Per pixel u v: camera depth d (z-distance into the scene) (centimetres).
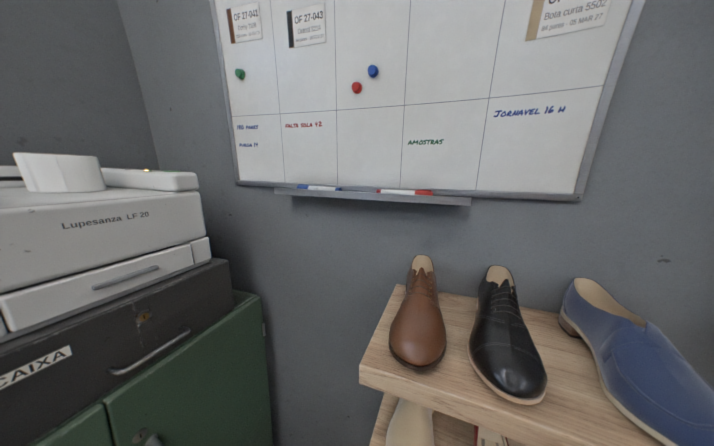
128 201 49.5
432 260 64.1
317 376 89.5
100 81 77.3
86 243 44.8
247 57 67.8
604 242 50.9
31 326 41.6
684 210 46.2
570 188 49.6
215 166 82.9
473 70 50.6
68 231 42.8
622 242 49.9
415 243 64.7
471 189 55.8
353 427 88.9
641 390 33.7
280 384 97.8
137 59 83.1
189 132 83.2
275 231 80.5
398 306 58.1
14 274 38.9
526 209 54.0
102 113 77.9
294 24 61.1
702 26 41.3
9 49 64.3
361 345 79.1
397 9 52.9
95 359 46.0
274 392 100.2
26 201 41.9
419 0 51.2
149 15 77.2
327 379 88.0
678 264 48.2
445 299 61.3
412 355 39.1
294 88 65.1
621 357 37.2
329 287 78.2
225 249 90.8
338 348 82.8
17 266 39.0
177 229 58.2
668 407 31.6
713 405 31.6
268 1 62.2
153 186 59.2
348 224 70.4
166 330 56.2
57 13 70.2
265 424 91.4
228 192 83.6
